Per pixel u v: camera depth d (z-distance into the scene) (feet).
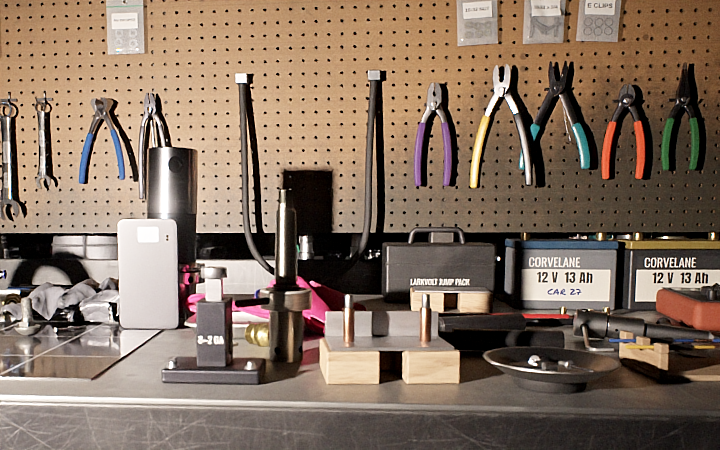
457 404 1.922
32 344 2.775
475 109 4.677
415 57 4.681
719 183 4.576
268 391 2.067
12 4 4.904
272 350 2.473
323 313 3.010
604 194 4.651
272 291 2.420
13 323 3.294
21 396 2.036
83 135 4.947
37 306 3.330
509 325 2.964
